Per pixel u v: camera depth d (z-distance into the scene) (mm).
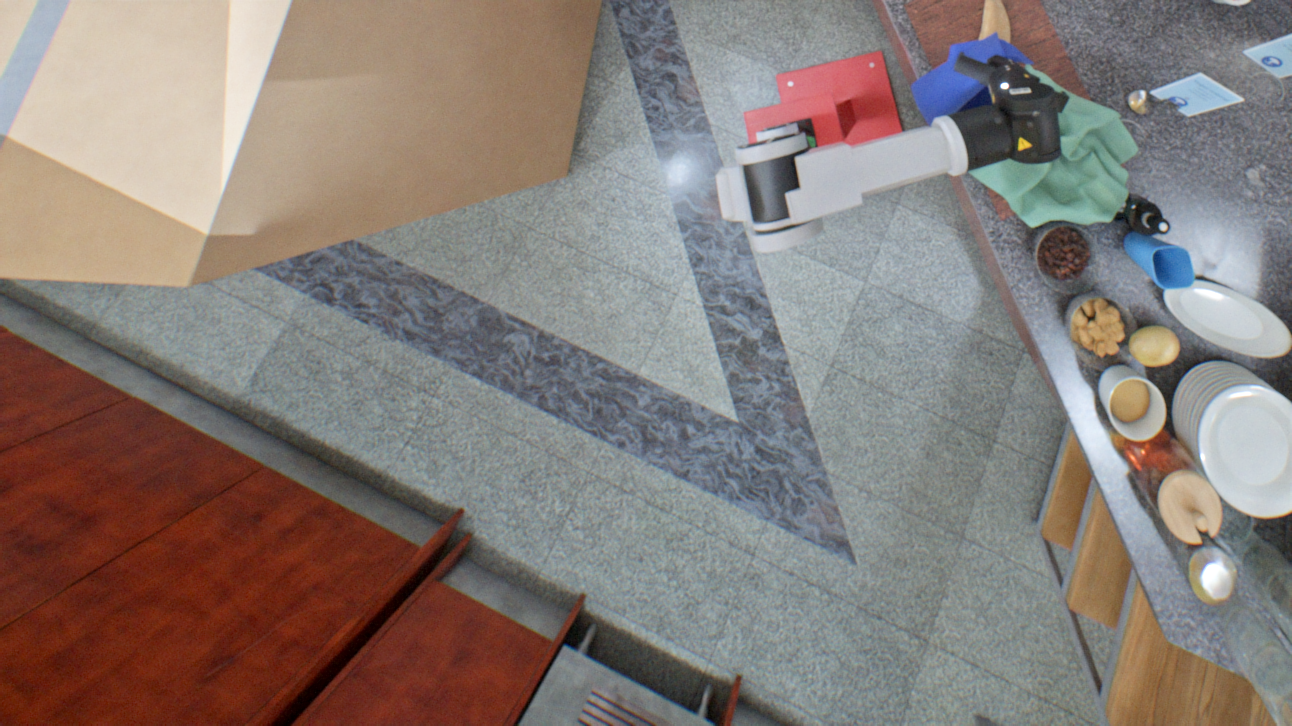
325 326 1528
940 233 1612
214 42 830
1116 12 881
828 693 1332
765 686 1334
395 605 1265
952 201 1637
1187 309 761
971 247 1603
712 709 1321
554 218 1610
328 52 910
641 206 1622
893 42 1547
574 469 1447
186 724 914
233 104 806
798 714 1321
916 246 1602
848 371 1515
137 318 1528
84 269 746
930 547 1411
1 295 1536
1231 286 775
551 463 1449
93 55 823
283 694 989
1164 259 749
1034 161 425
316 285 1555
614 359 1516
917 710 1325
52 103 804
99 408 1317
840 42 1761
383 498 1415
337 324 1530
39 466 1166
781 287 1569
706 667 1342
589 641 1327
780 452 1462
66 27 834
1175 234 793
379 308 1542
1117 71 855
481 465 1446
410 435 1462
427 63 1110
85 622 980
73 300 1538
